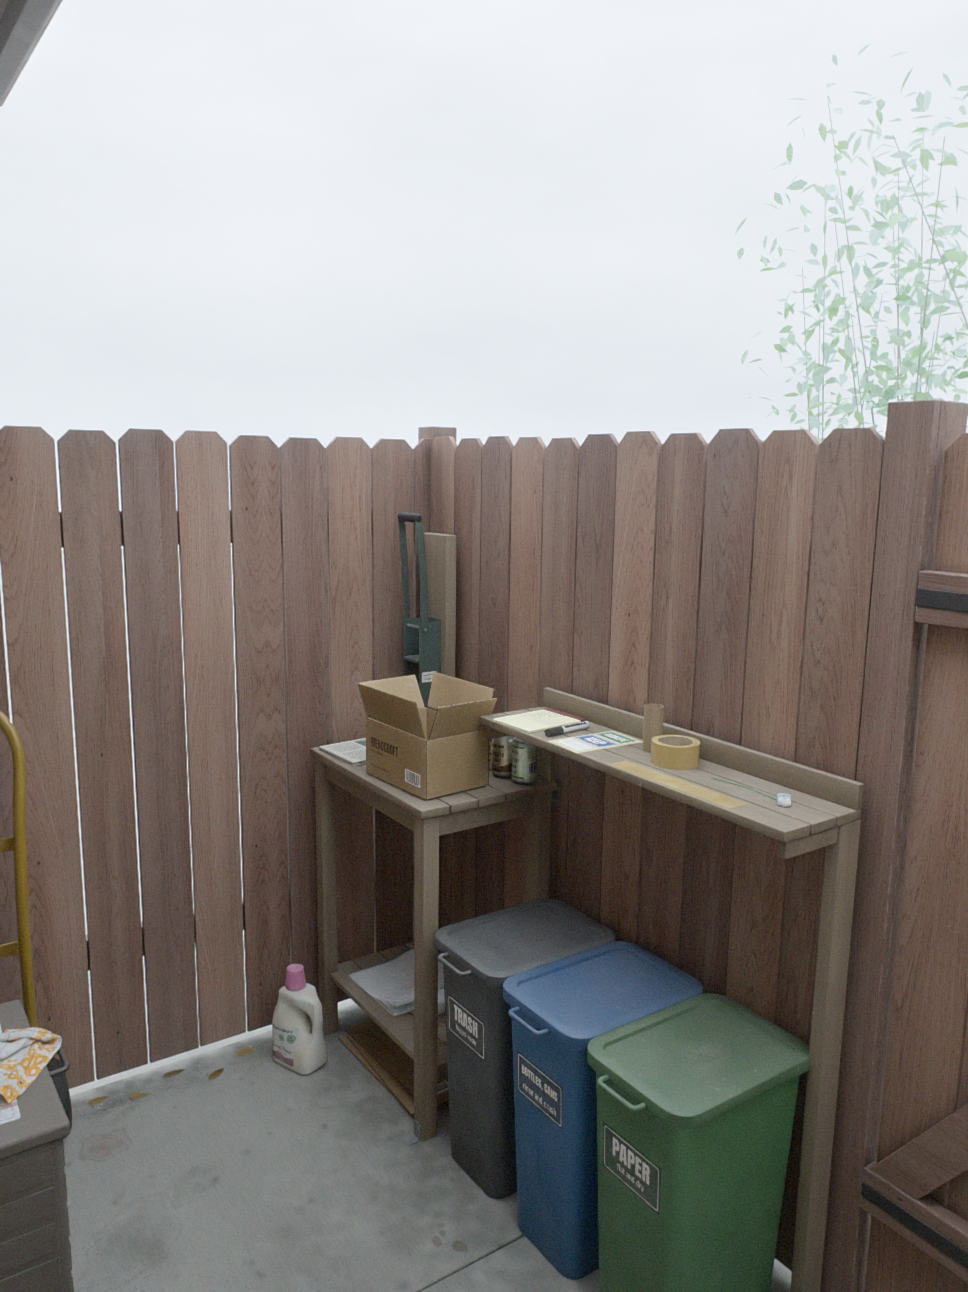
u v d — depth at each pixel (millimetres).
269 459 2718
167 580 2611
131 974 2724
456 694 2633
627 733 2318
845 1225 1970
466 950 2303
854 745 1854
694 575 2152
